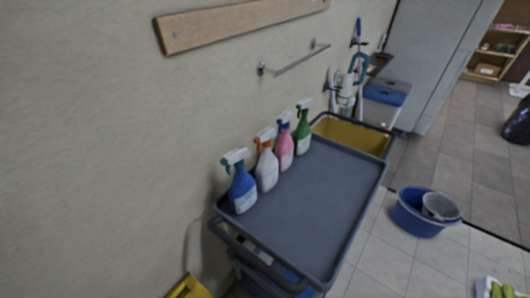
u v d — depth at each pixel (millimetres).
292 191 841
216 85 619
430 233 1539
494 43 3511
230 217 719
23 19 296
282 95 942
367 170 924
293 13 749
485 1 1605
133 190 537
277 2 663
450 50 1863
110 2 362
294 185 863
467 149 2355
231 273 1288
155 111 501
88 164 432
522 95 3274
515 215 1739
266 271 556
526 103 2316
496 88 3491
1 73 299
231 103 699
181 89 533
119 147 468
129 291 664
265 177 774
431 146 2396
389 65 2195
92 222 485
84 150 417
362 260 1481
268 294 1209
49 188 395
